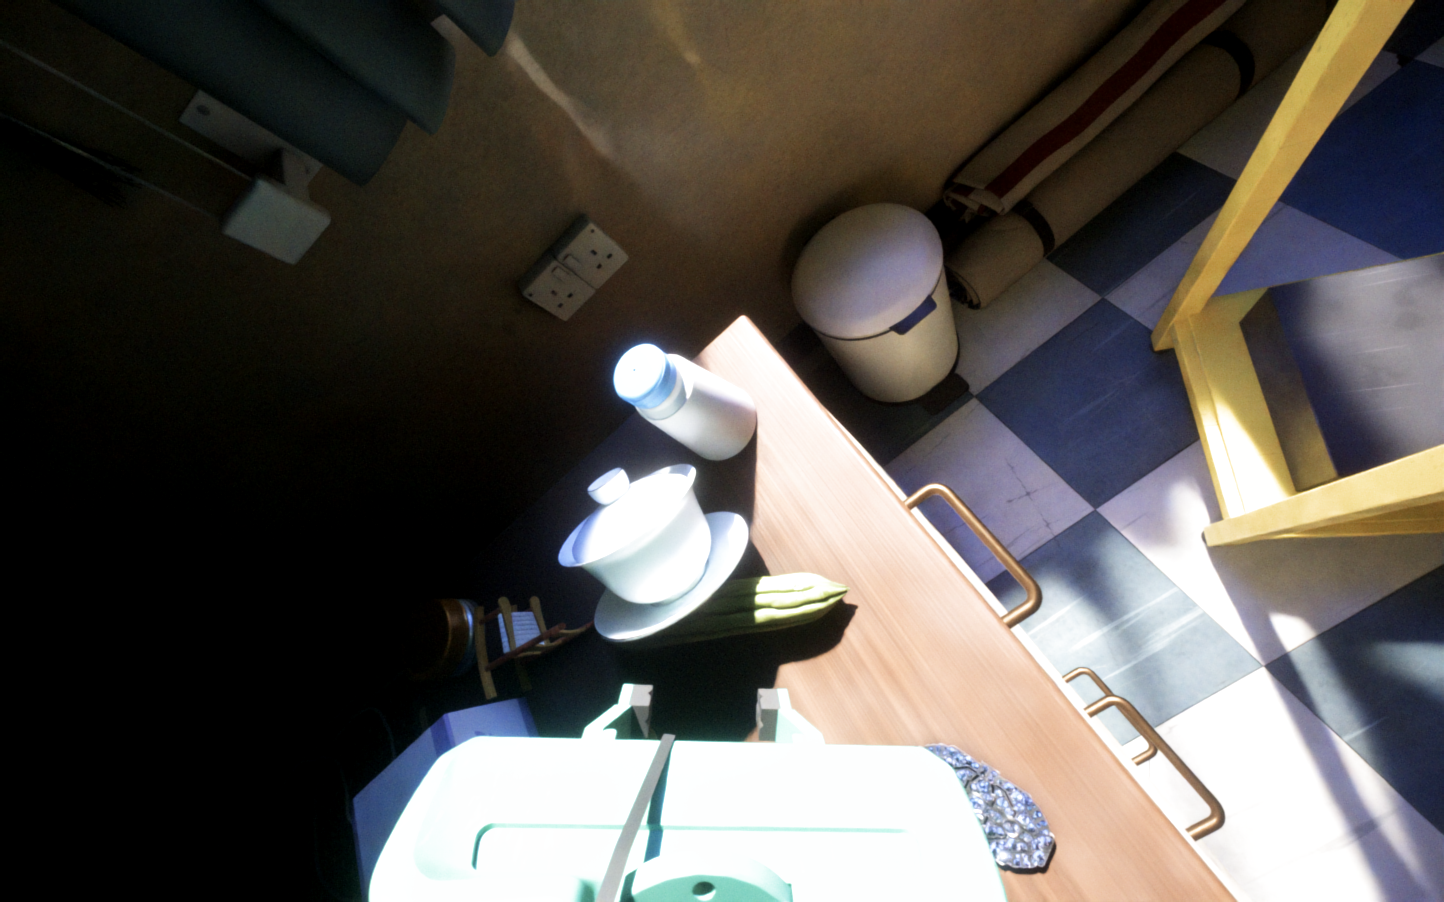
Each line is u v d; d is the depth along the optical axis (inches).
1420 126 32.71
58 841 40.37
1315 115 17.97
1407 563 27.89
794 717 9.14
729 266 36.09
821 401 46.92
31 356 20.83
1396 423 22.68
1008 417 39.22
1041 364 39.17
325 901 35.75
